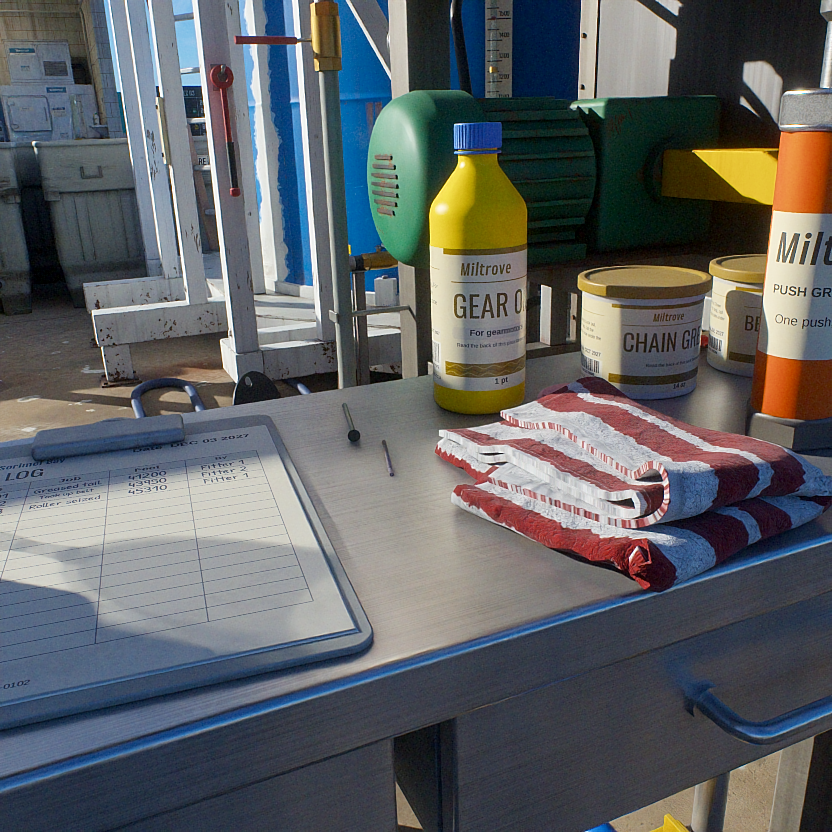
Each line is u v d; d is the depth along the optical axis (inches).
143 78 167.22
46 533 17.46
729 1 58.27
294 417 24.75
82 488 19.67
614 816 18.31
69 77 513.23
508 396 24.27
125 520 17.93
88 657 13.21
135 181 203.40
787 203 19.48
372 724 13.24
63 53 508.07
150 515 18.13
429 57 66.52
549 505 17.09
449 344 23.82
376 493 19.36
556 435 19.46
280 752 12.66
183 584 15.28
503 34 124.06
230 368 121.15
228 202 109.63
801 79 53.92
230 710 12.23
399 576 15.71
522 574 15.64
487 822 16.67
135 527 17.59
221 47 103.60
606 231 58.18
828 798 37.77
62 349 178.16
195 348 175.17
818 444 20.85
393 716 13.37
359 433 22.61
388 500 18.97
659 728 18.02
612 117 55.59
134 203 217.95
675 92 64.59
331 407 25.54
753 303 26.24
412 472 20.48
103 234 217.13
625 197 57.96
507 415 22.42
